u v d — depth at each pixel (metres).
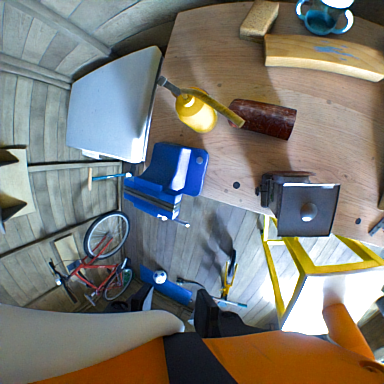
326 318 0.203
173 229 1.521
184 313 1.712
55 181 0.902
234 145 0.276
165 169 0.263
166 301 1.875
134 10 0.243
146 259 1.881
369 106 0.135
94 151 0.563
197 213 1.354
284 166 0.243
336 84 0.158
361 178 0.173
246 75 0.230
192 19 0.231
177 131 0.320
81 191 1.205
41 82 0.532
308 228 0.128
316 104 0.188
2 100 0.341
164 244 1.637
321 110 0.187
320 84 0.173
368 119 0.143
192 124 0.226
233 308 1.446
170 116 0.319
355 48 0.098
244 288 1.316
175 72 0.288
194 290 1.634
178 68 0.282
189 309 1.770
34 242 0.732
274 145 0.243
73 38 0.288
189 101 0.179
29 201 0.670
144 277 2.033
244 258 1.247
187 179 0.319
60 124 0.810
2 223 0.392
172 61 0.283
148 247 1.785
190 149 0.293
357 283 0.184
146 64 0.365
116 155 0.495
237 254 1.269
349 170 0.184
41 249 0.805
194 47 0.253
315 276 0.240
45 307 0.750
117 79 0.428
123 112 0.441
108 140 0.502
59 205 0.977
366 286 0.170
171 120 0.320
